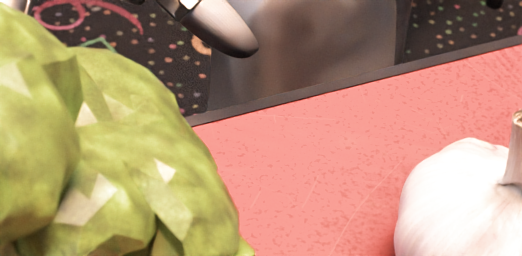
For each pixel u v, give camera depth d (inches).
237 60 21.21
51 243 6.47
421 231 11.52
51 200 6.02
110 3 66.54
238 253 7.90
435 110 15.21
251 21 20.71
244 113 14.68
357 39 21.44
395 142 14.59
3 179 5.88
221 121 14.52
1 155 5.86
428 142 14.66
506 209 11.33
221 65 21.74
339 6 20.98
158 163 7.17
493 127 15.07
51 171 6.02
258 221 13.18
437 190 11.61
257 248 12.84
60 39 63.24
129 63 8.31
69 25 64.38
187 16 17.34
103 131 7.47
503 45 16.61
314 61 21.20
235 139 14.28
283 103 14.93
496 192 11.45
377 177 14.02
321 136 14.51
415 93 15.45
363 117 14.91
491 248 11.19
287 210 13.38
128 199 6.80
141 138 7.34
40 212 5.98
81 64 7.95
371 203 13.64
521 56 16.47
